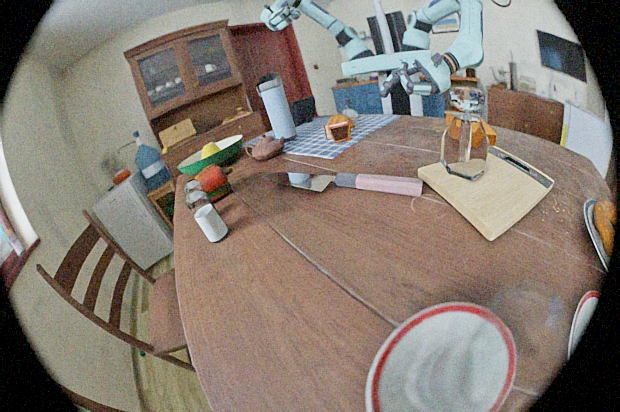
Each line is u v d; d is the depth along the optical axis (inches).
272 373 3.79
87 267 23.98
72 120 29.41
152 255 51.08
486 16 25.65
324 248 7.94
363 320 4.77
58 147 21.77
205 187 13.68
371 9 65.81
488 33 30.81
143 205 46.44
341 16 81.38
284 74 90.15
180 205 17.16
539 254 2.98
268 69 83.89
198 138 56.02
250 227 10.73
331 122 23.88
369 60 30.46
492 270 4.04
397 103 41.75
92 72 29.05
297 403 2.83
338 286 6.14
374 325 4.50
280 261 7.92
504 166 7.16
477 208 5.88
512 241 4.31
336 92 102.52
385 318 4.63
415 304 4.58
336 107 109.62
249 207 12.81
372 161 13.86
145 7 27.08
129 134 50.13
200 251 9.83
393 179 9.51
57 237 15.91
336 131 18.99
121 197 40.74
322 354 4.13
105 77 34.56
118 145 48.04
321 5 79.53
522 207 4.54
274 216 11.08
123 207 41.72
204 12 49.01
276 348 4.55
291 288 6.57
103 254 14.87
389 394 2.31
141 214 46.42
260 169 19.01
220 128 59.81
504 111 37.65
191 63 49.70
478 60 9.24
